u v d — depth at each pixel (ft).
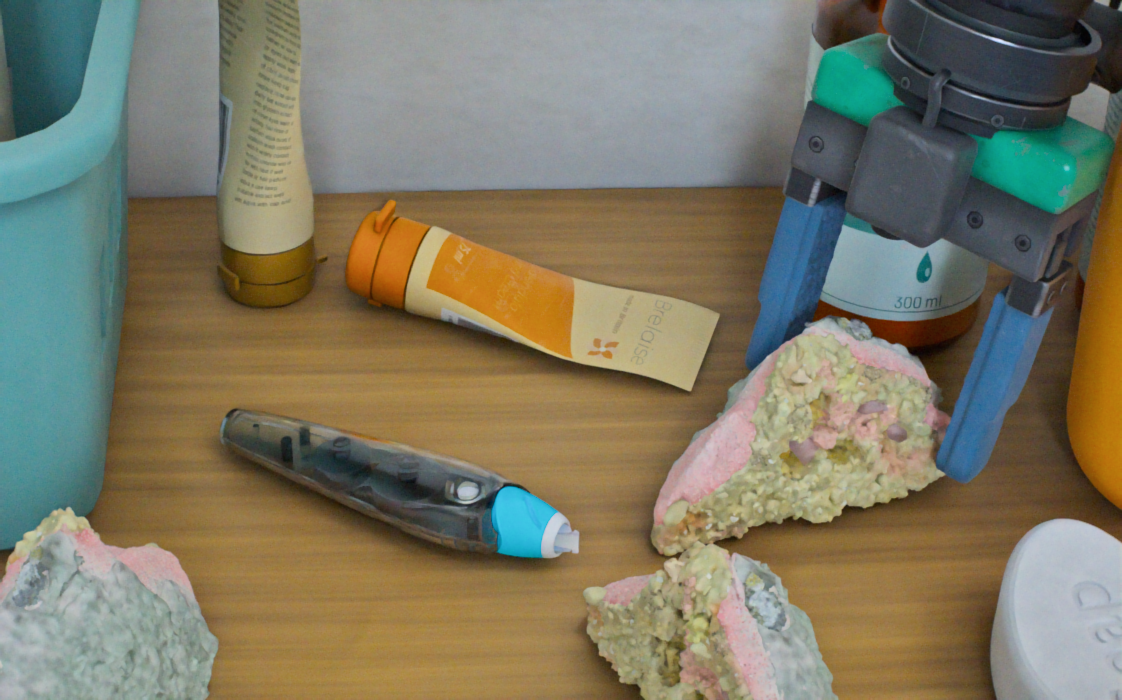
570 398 1.896
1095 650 1.472
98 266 1.619
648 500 1.760
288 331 1.984
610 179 2.279
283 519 1.719
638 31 2.173
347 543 1.694
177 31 2.123
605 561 1.684
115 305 1.847
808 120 1.645
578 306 1.997
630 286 2.080
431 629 1.600
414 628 1.601
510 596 1.640
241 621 1.599
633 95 2.219
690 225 2.198
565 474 1.790
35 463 1.589
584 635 1.600
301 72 2.166
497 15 2.147
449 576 1.660
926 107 1.553
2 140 1.823
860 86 1.602
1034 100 1.526
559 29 2.163
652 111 2.232
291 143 1.901
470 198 2.237
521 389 1.907
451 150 2.240
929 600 1.647
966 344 2.000
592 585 1.655
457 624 1.607
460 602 1.631
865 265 1.912
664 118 2.239
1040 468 1.816
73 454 1.621
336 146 2.224
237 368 1.923
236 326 1.990
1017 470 1.812
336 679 1.544
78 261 1.514
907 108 1.573
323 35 2.143
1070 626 1.495
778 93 2.232
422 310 1.977
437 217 2.197
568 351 1.934
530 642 1.590
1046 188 1.528
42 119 2.006
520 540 1.644
